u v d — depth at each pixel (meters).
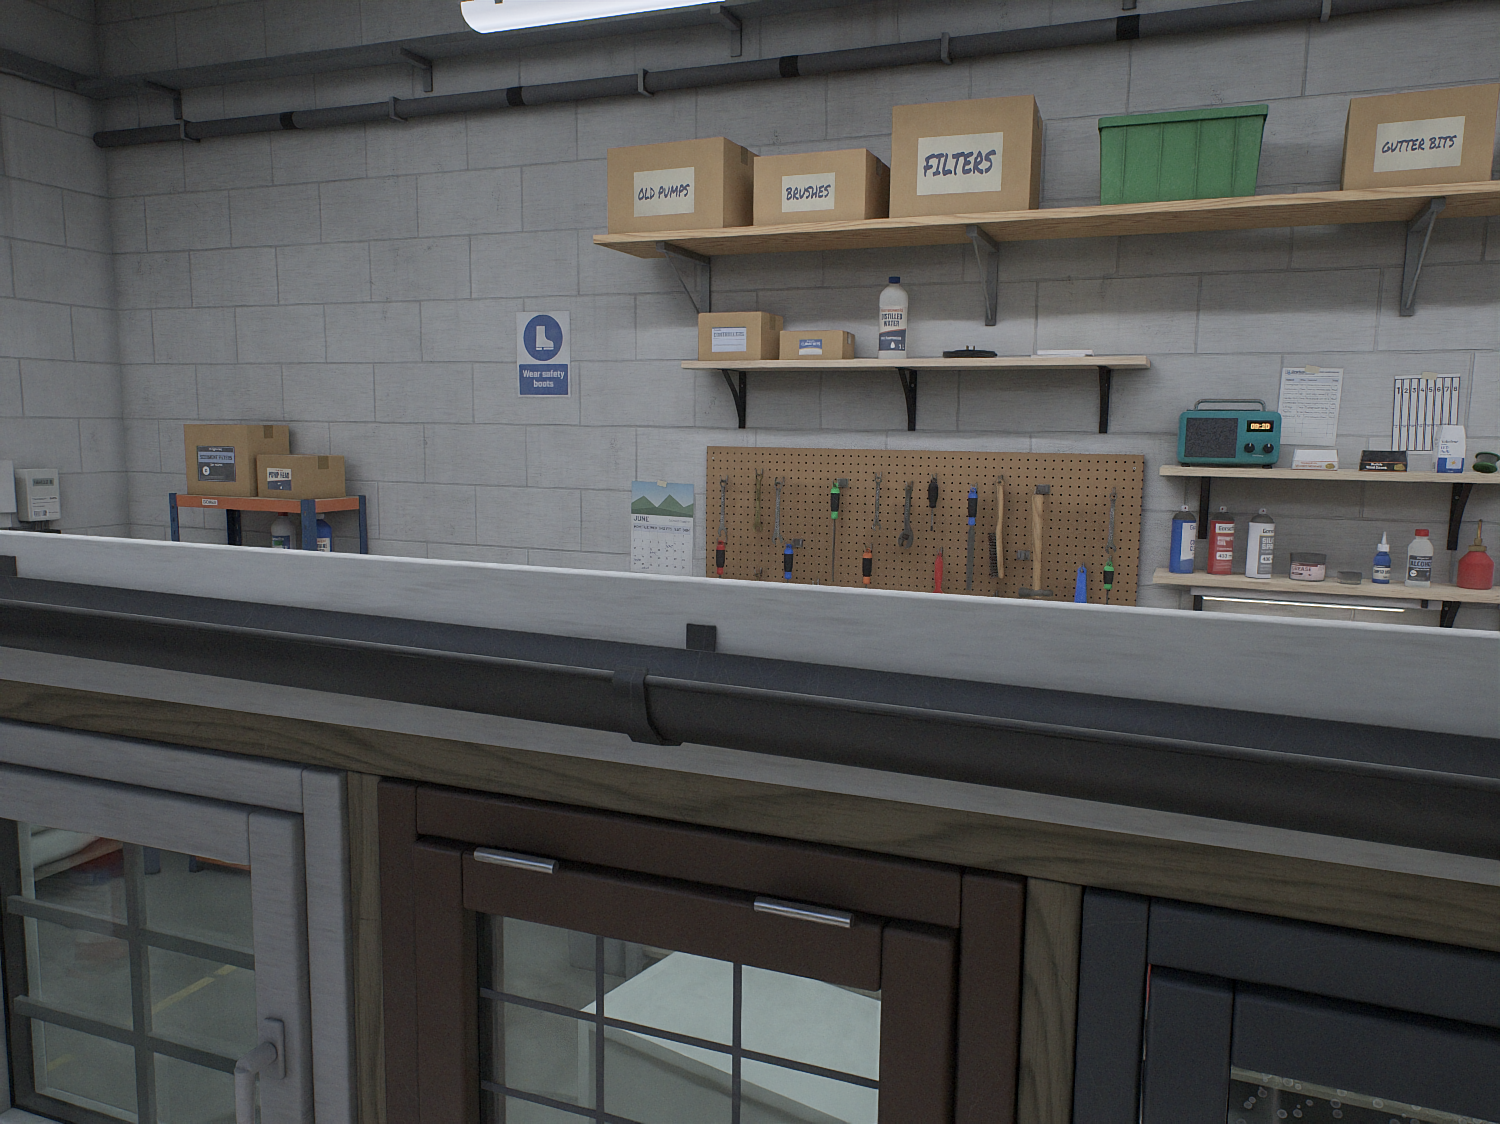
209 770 1.124
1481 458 2.867
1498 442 2.962
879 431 3.572
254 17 4.285
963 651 0.817
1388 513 3.073
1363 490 3.089
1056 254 3.312
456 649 0.968
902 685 0.827
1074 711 0.782
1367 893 0.753
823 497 3.642
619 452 3.926
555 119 3.867
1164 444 3.263
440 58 4.006
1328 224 3.010
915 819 0.864
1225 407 3.192
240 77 4.249
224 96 4.382
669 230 3.380
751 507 3.740
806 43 3.514
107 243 4.674
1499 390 2.948
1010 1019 0.845
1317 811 0.641
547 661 0.935
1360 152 2.713
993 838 0.843
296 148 4.285
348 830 1.082
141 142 4.504
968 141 3.030
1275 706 0.744
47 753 1.209
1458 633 0.701
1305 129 3.041
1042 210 2.960
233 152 4.398
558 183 3.891
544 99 3.812
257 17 4.279
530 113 3.900
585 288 3.900
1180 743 0.653
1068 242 3.296
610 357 3.896
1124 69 3.188
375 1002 1.090
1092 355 3.172
